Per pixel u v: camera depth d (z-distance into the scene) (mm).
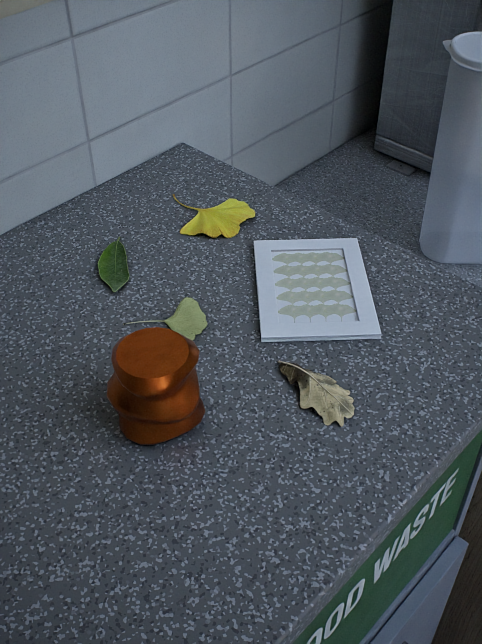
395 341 637
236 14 866
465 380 603
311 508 515
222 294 683
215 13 840
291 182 1084
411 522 678
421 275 703
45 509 515
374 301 675
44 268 712
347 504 517
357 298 670
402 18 996
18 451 551
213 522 507
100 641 447
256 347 632
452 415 576
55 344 635
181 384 526
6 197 744
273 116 1011
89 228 760
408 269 709
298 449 552
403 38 1010
